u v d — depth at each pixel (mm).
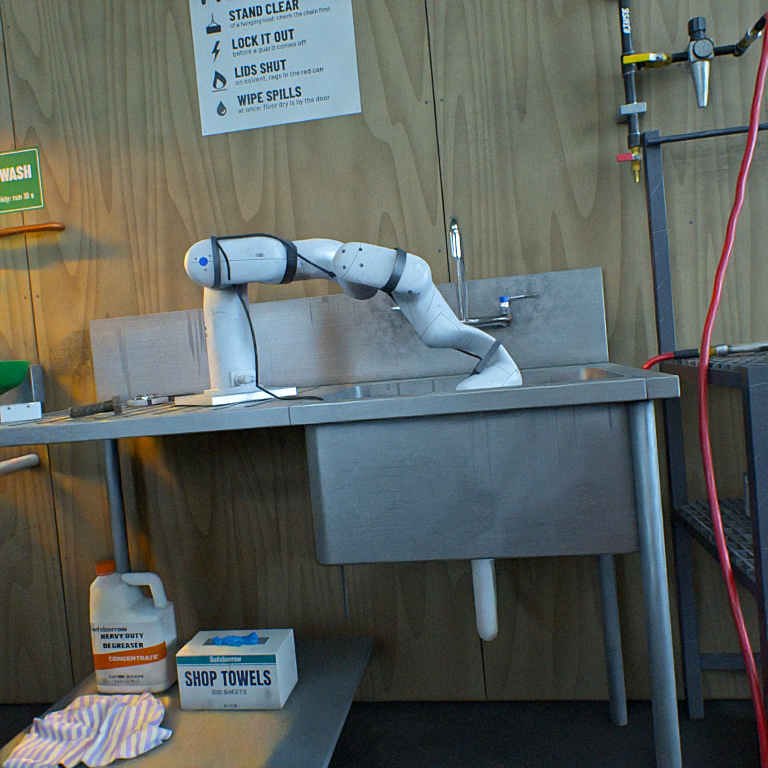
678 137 1568
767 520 1088
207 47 1828
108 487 1832
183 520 1908
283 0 1789
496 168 1726
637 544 1121
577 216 1701
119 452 1928
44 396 1952
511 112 1713
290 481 1853
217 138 1837
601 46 1672
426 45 1738
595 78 1678
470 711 1772
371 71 1763
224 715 1446
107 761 1308
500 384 1292
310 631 1865
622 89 1669
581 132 1689
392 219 1774
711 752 1515
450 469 1159
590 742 1592
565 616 1755
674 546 1653
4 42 1926
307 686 1540
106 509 1944
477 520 1156
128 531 1936
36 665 2004
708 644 1702
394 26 1748
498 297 1698
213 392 1379
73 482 1956
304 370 1786
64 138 1907
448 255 1756
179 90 1847
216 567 1899
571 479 1128
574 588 1747
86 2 1877
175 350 1840
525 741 1619
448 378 1610
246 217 1835
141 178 1877
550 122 1700
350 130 1779
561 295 1674
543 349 1687
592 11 1671
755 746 1522
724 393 1667
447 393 1106
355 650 1704
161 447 1907
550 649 1765
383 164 1770
